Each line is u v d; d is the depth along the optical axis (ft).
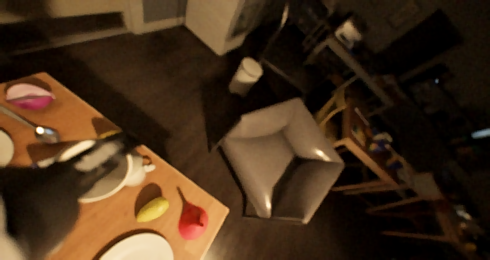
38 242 0.265
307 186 3.037
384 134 5.755
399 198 9.718
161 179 1.673
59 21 3.631
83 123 1.548
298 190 3.014
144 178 1.555
